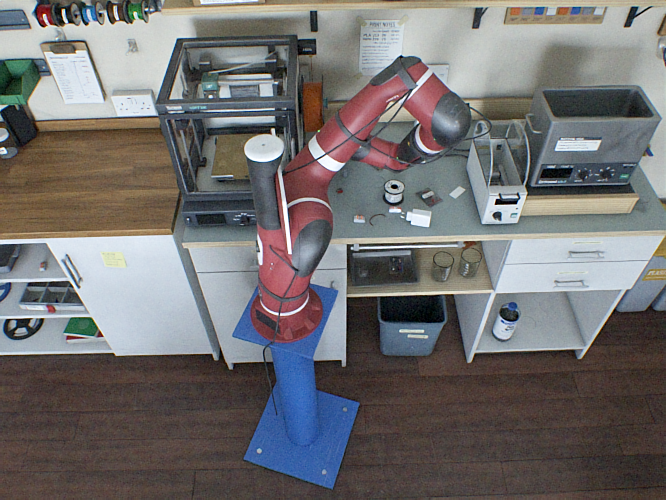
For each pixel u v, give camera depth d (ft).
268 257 4.442
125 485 7.009
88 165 6.575
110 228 5.895
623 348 8.198
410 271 6.864
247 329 5.155
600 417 7.505
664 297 8.353
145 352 7.843
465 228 5.819
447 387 7.843
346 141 4.091
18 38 6.106
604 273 6.425
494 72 6.592
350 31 6.162
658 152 7.581
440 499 6.854
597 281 6.542
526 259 6.194
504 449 7.247
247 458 7.184
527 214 5.914
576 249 6.081
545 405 7.638
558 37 6.257
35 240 6.095
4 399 7.798
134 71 6.471
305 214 4.380
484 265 6.921
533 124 5.618
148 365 8.138
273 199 3.975
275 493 6.930
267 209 4.046
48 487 6.996
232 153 6.041
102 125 6.980
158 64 6.412
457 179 6.315
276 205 4.028
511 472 7.050
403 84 4.107
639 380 7.853
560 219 5.886
